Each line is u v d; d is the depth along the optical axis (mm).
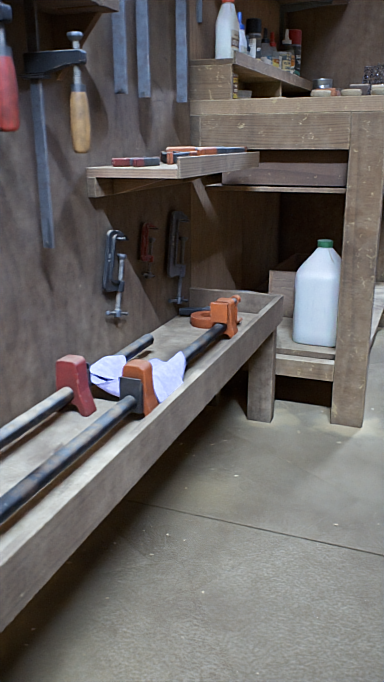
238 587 1140
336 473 1527
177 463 1579
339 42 2503
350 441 1688
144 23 1247
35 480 794
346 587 1138
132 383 1039
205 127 1673
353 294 1661
